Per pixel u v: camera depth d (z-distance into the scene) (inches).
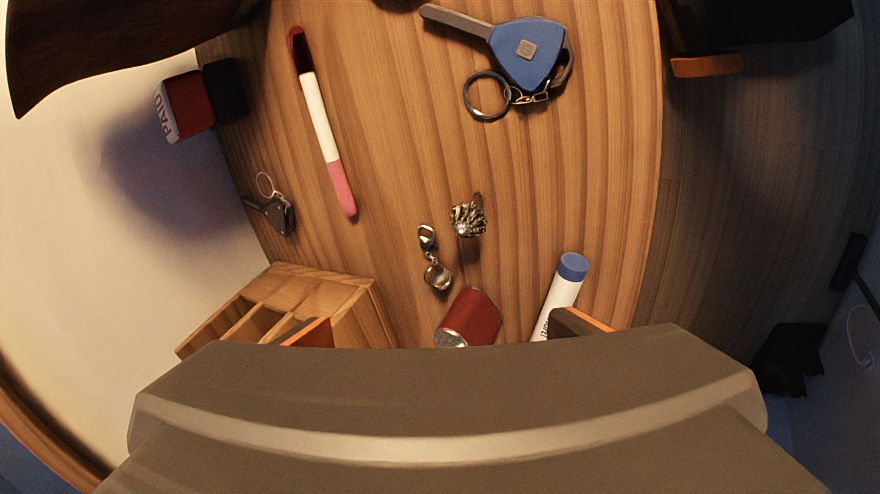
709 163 28.13
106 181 6.33
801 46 14.34
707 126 26.22
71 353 4.93
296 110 7.85
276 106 8.06
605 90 4.83
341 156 8.10
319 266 11.30
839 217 19.60
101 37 2.76
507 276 8.02
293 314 9.21
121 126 6.49
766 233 27.61
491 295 8.59
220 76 7.40
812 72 14.94
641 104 4.66
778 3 11.11
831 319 24.64
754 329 34.14
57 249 4.76
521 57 4.78
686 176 30.35
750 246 29.64
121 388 6.55
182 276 9.41
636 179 5.43
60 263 4.87
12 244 3.08
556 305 7.04
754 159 24.74
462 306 7.98
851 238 18.61
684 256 35.26
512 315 8.68
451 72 5.81
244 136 9.33
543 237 7.01
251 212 11.53
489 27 4.82
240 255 11.88
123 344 6.94
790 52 15.75
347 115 7.32
